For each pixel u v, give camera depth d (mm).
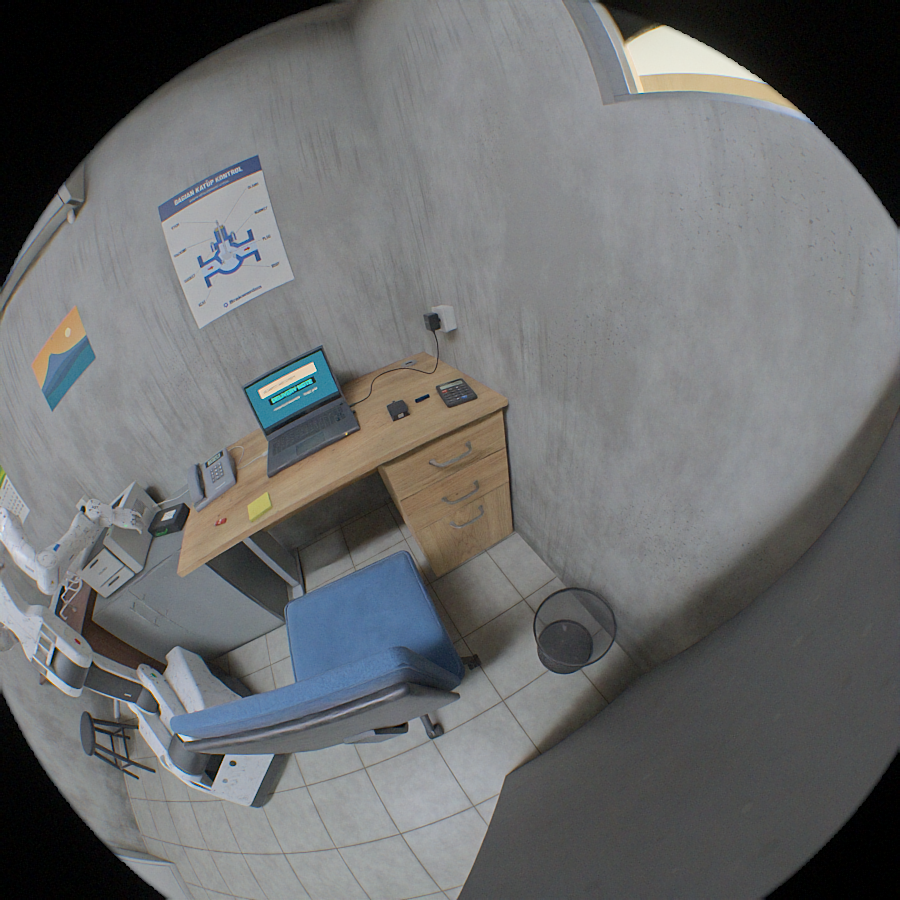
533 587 1226
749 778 65
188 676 702
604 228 339
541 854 135
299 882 325
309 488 749
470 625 1156
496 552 1379
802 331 171
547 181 349
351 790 707
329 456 837
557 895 63
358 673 270
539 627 992
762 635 234
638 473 578
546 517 1077
